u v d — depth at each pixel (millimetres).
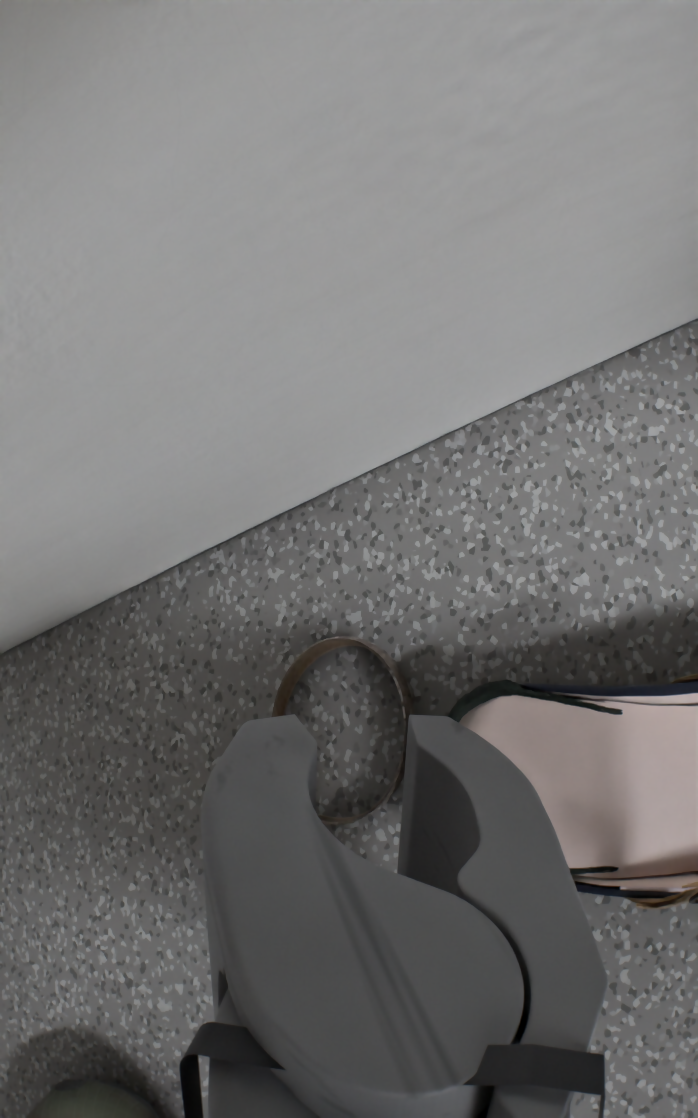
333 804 269
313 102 134
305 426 247
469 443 277
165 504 265
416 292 199
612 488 253
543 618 254
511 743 221
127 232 149
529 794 150
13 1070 298
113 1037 282
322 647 277
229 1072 99
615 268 212
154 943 284
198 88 123
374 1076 88
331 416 246
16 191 128
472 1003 99
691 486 242
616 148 164
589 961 106
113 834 301
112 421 209
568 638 249
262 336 197
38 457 211
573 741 214
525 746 219
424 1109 86
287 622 290
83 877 303
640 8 126
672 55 138
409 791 191
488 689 227
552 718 218
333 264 179
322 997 100
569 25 128
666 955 214
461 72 135
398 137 148
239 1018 109
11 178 124
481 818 141
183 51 115
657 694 201
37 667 334
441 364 237
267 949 108
